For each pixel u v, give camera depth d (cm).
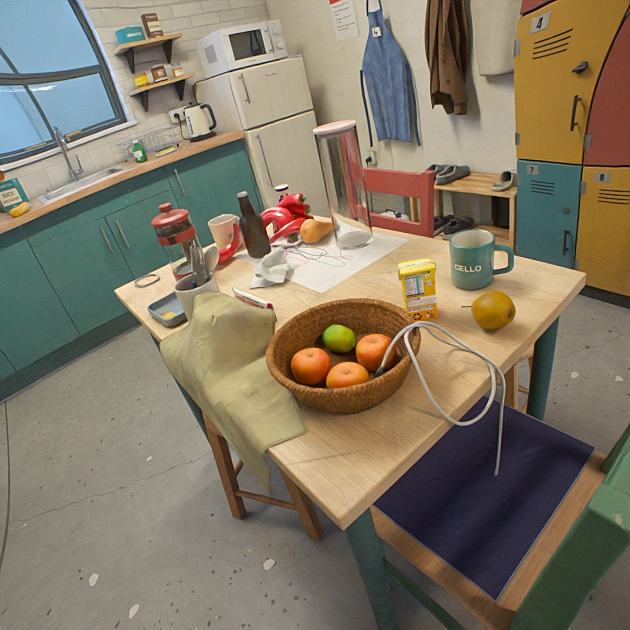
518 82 155.1
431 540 66.9
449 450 81.5
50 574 123.7
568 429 127.0
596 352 151.7
